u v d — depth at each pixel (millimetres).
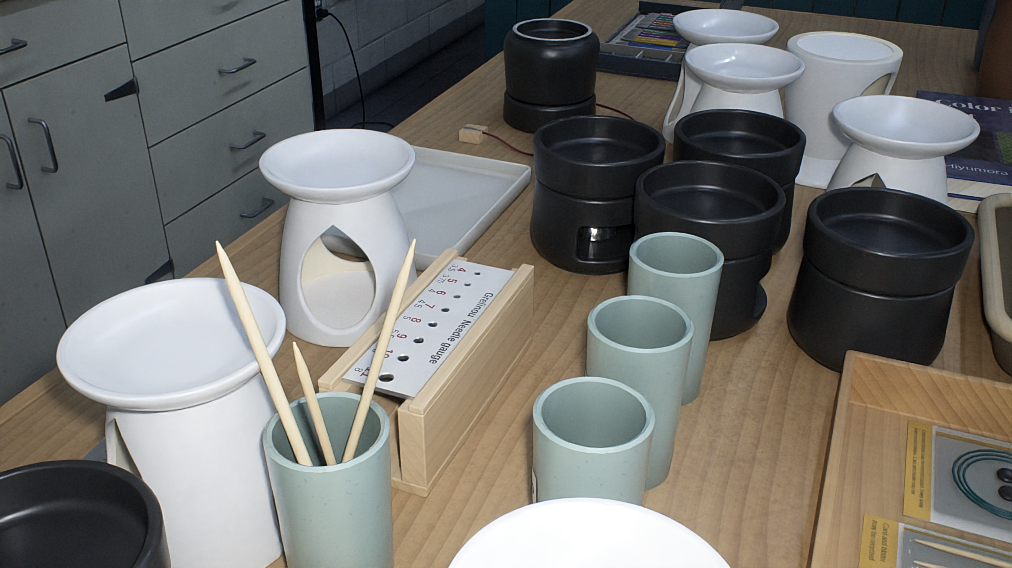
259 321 478
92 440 574
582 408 472
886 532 506
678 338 524
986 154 876
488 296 604
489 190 885
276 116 2485
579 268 742
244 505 465
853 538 505
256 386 472
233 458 456
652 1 1525
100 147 1930
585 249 753
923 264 577
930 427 584
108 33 1888
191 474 448
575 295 727
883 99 761
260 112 2416
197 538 459
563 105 1004
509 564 342
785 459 565
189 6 2091
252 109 2382
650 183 686
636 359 489
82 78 1849
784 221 756
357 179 648
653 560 345
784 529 515
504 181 903
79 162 1886
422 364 539
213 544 463
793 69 840
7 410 599
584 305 715
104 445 569
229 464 455
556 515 355
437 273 628
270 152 651
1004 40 1064
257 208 2489
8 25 1669
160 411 439
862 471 551
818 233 610
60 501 413
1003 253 771
